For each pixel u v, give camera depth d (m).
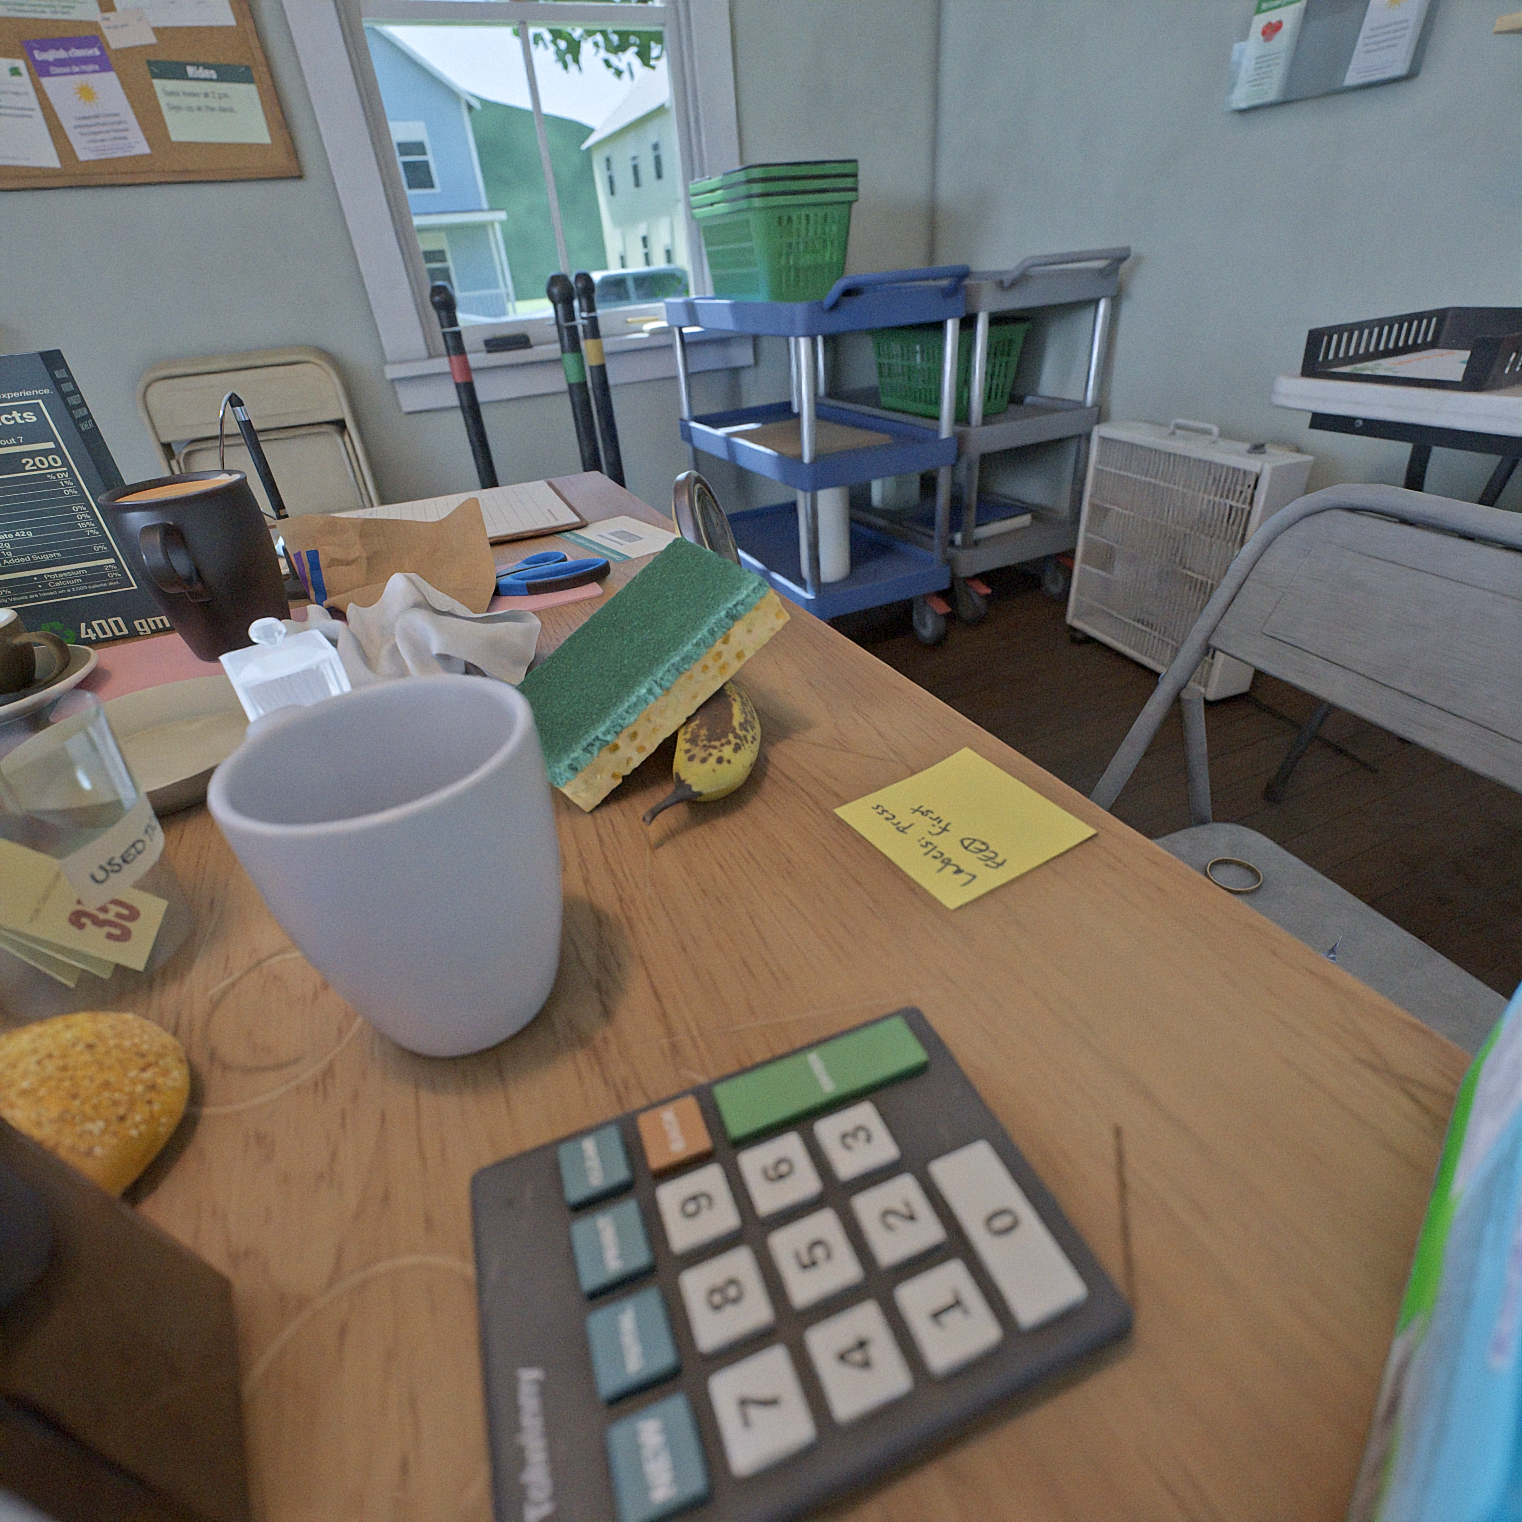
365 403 2.185
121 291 1.880
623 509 0.811
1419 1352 0.150
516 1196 0.199
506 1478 0.153
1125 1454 0.159
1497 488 1.330
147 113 1.760
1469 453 1.502
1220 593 0.720
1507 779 0.525
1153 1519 0.151
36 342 1.859
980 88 2.291
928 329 2.151
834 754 0.388
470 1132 0.231
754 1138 0.207
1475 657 0.550
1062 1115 0.221
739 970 0.275
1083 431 2.147
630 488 2.597
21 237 1.773
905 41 2.340
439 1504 0.161
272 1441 0.172
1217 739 1.723
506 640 0.471
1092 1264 0.177
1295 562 0.672
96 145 1.749
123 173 1.783
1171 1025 0.243
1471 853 1.367
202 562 0.496
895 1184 0.190
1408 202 1.478
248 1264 0.204
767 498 2.817
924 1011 0.255
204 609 0.511
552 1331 0.173
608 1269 0.178
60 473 0.540
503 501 0.853
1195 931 0.275
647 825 0.327
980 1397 0.158
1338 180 1.567
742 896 0.307
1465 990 0.625
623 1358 0.164
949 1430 0.156
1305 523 0.670
